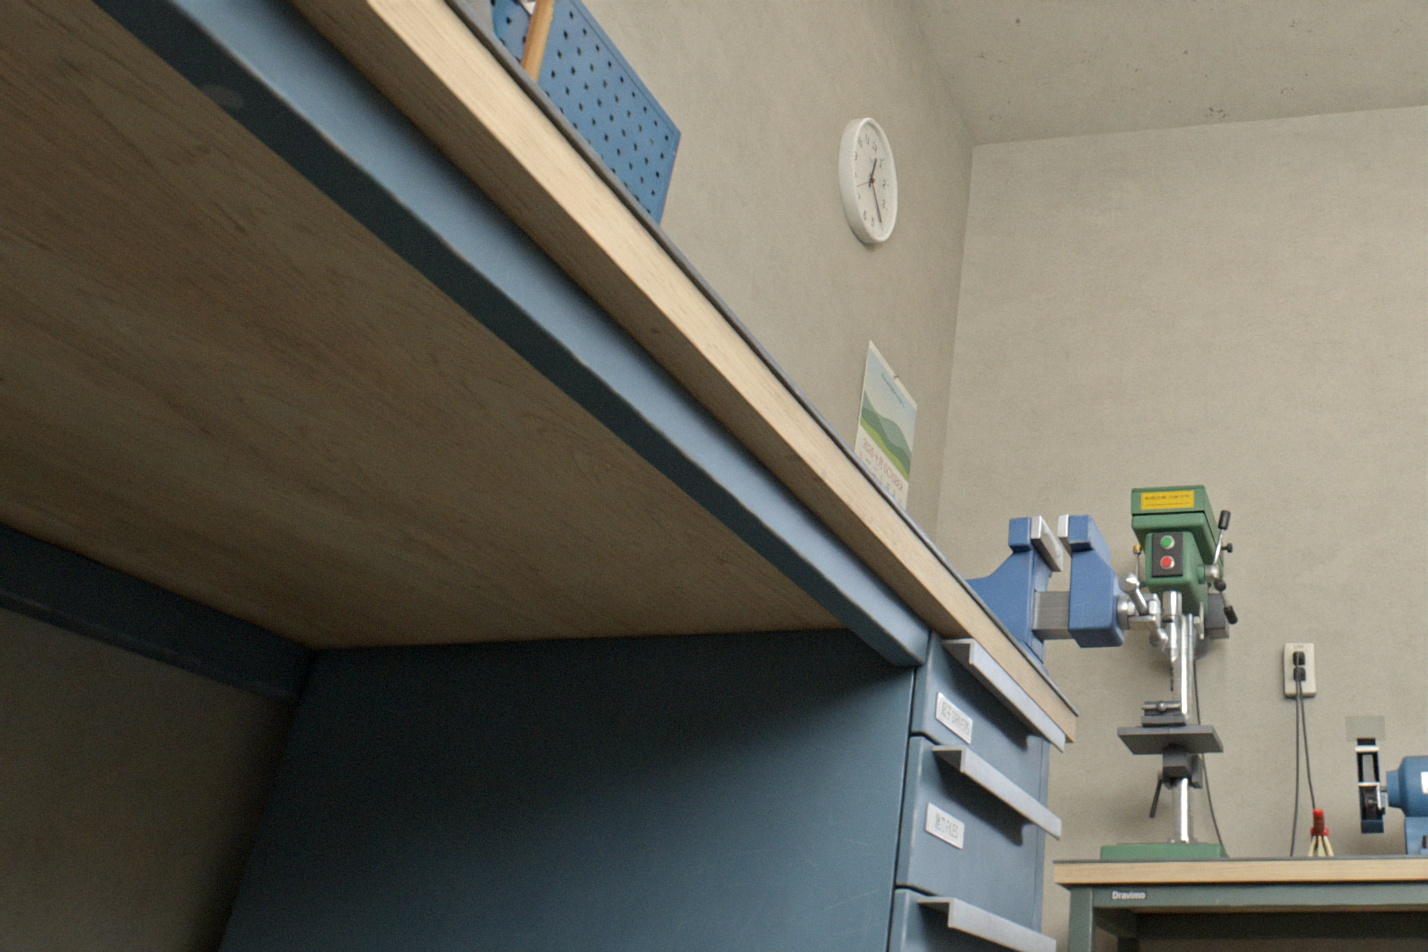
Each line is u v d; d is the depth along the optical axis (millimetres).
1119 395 3739
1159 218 4018
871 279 3257
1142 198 4064
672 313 778
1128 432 3678
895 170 3492
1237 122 4153
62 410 890
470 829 1257
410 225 618
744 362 866
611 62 2108
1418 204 3902
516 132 642
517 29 1869
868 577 1137
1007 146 4246
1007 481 3660
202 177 657
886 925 1158
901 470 3356
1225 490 3548
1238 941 3002
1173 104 4081
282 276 737
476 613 1272
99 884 1196
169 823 1269
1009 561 1599
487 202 664
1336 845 3070
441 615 1279
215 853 1316
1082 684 3348
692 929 1181
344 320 780
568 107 1980
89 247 713
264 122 552
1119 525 3545
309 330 791
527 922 1206
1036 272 3989
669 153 2271
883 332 3315
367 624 1306
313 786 1303
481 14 1729
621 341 777
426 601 1241
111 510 1047
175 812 1276
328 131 562
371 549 1120
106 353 818
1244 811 3138
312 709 1344
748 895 1188
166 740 1272
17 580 1080
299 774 1312
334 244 709
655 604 1243
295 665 1353
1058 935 3066
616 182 720
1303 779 3154
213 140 630
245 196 671
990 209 4132
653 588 1202
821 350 2917
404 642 1360
